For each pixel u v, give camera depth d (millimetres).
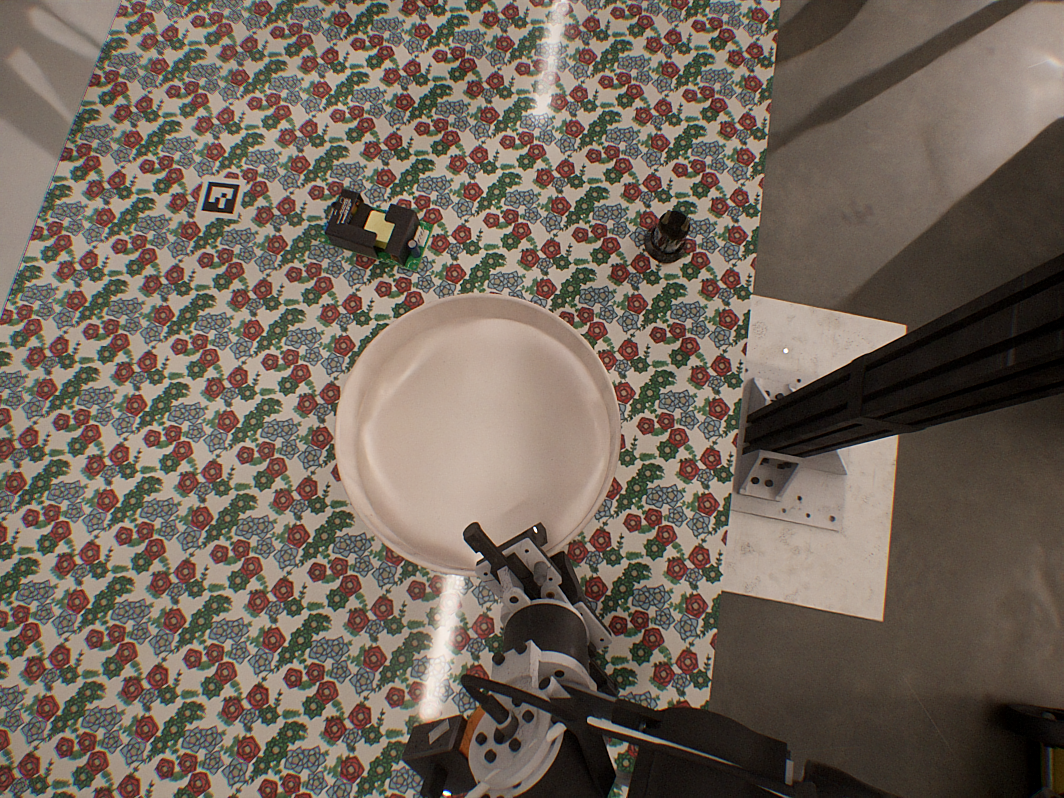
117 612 517
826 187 1500
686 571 532
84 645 512
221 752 497
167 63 628
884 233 1477
